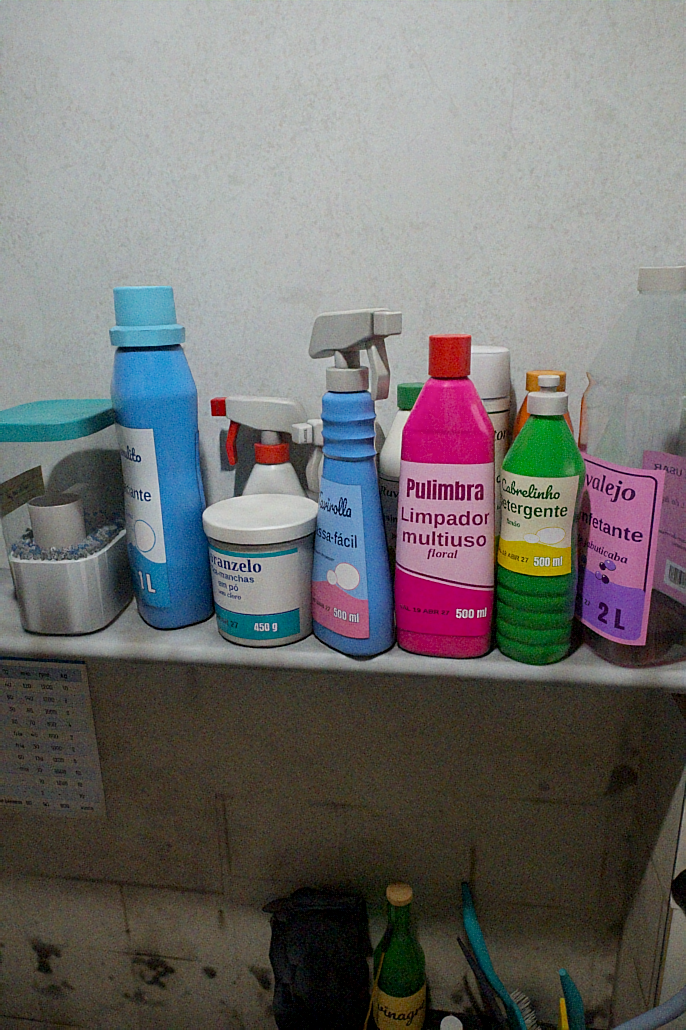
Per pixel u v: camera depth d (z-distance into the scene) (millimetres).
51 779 922
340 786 871
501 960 916
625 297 663
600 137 627
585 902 871
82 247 718
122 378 620
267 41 640
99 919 993
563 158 635
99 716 890
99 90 672
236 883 939
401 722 832
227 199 685
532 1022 880
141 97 669
